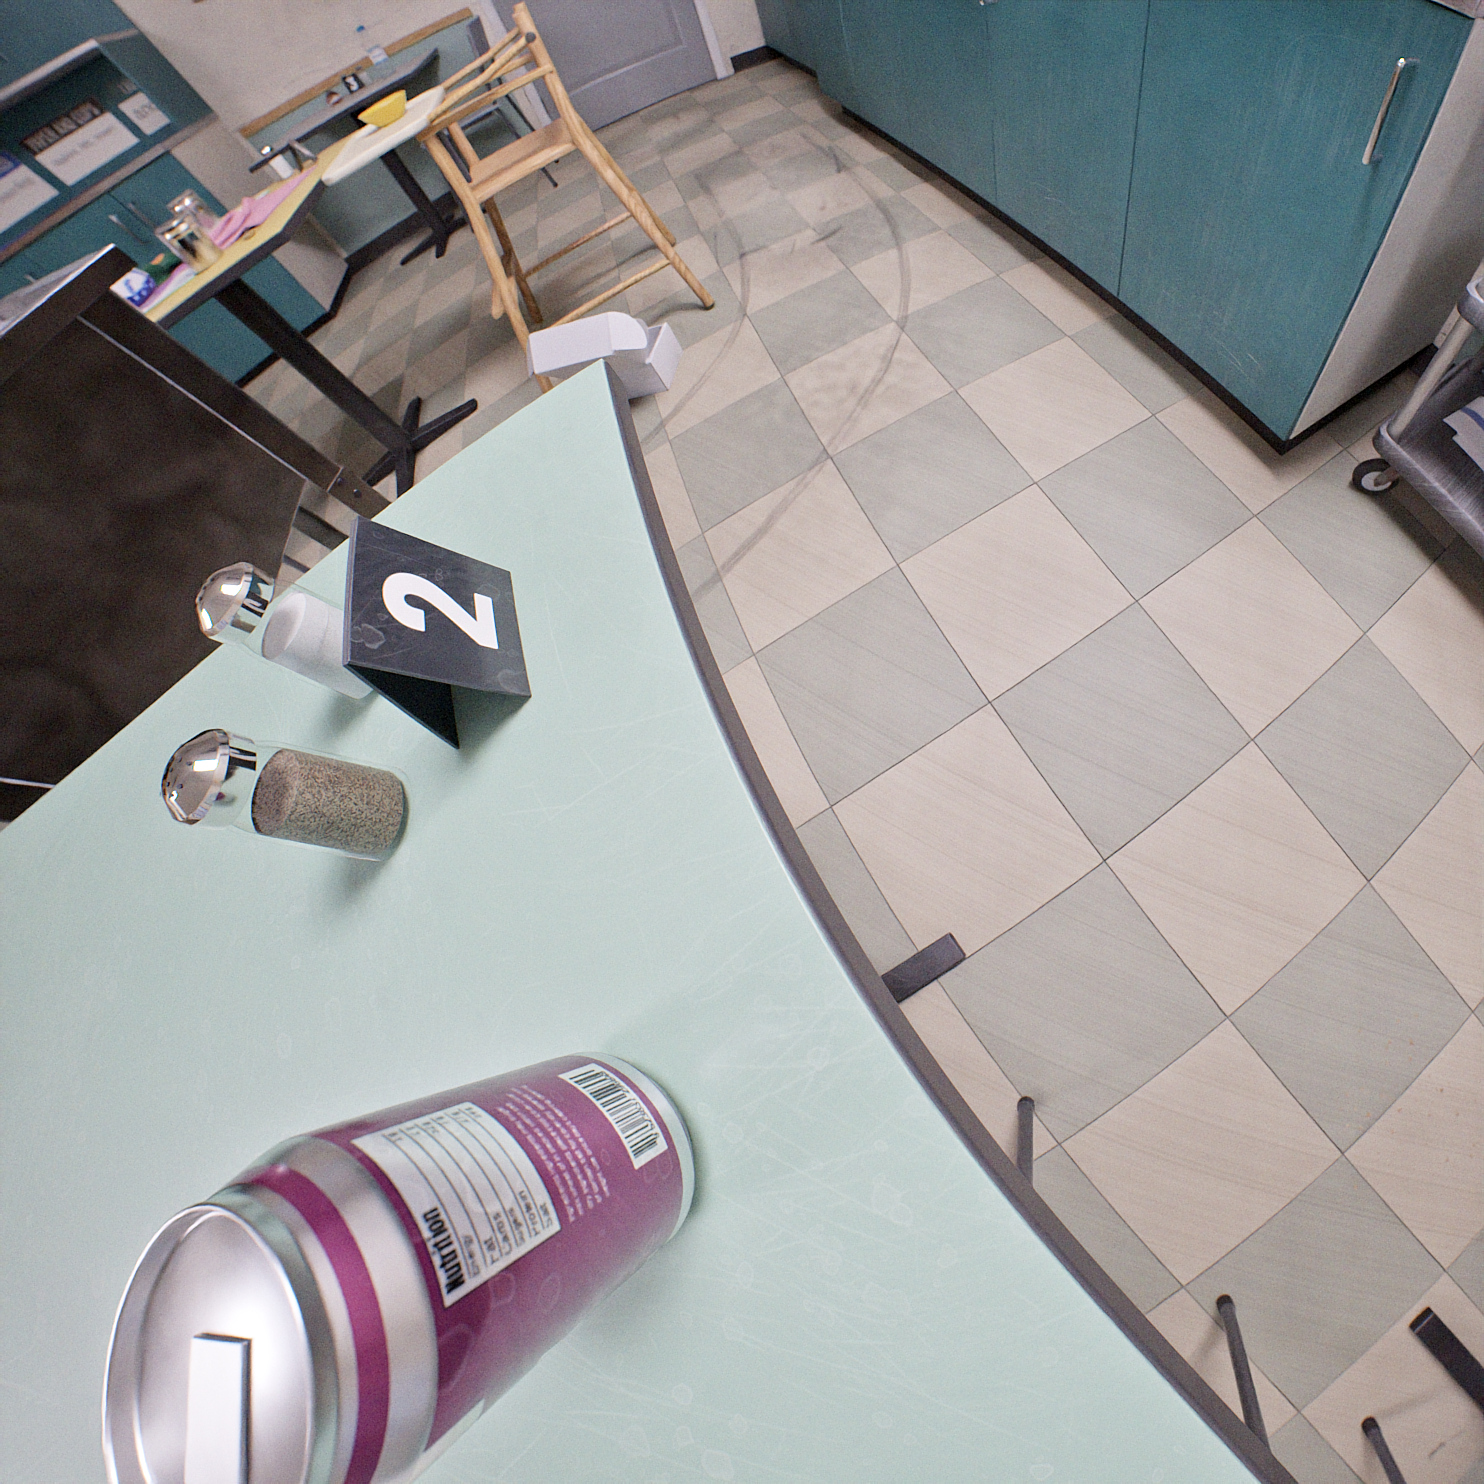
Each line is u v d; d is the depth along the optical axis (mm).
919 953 735
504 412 1270
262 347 1423
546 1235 62
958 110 1302
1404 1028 687
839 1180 121
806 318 1390
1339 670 972
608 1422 71
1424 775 880
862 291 1439
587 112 2186
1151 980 745
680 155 1980
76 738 207
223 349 1295
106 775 139
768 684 948
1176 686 960
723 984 148
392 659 135
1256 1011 717
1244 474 1167
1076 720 933
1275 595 1040
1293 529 1107
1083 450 1186
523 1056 126
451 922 144
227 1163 80
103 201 740
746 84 2399
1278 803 868
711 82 2483
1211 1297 501
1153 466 1170
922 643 990
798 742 903
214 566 335
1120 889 809
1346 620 1017
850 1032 145
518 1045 128
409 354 1443
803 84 2316
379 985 127
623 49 2070
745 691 940
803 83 2326
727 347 1347
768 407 1244
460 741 178
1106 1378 92
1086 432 1209
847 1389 87
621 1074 117
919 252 1521
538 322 1429
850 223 1609
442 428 1227
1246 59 656
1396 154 580
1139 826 854
